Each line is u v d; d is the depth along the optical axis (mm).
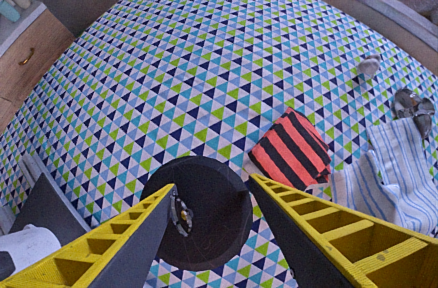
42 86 406
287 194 55
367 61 304
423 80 328
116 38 420
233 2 425
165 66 374
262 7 413
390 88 328
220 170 105
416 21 325
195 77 360
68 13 825
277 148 286
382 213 225
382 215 223
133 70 380
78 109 368
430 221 198
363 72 329
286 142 287
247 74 355
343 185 271
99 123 352
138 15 440
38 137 361
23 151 355
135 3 461
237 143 320
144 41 404
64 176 328
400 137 288
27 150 355
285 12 405
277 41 376
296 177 272
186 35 397
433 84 323
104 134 344
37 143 357
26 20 471
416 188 262
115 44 413
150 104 352
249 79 351
